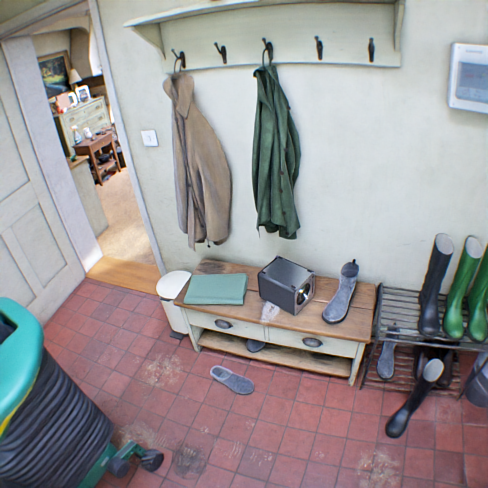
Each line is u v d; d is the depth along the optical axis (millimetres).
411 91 1034
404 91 1046
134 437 1506
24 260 2014
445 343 1507
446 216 1266
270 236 1692
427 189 1236
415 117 1087
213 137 1360
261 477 1291
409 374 1614
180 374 1829
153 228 1970
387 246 1474
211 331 1962
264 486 1254
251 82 1246
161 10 1151
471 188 1146
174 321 1988
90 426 1061
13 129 1769
